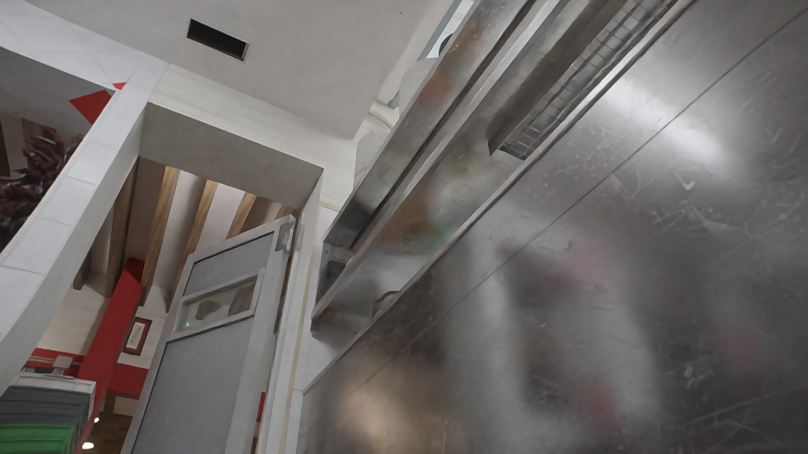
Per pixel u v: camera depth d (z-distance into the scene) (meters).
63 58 2.007
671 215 0.567
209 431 1.821
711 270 0.500
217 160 2.372
